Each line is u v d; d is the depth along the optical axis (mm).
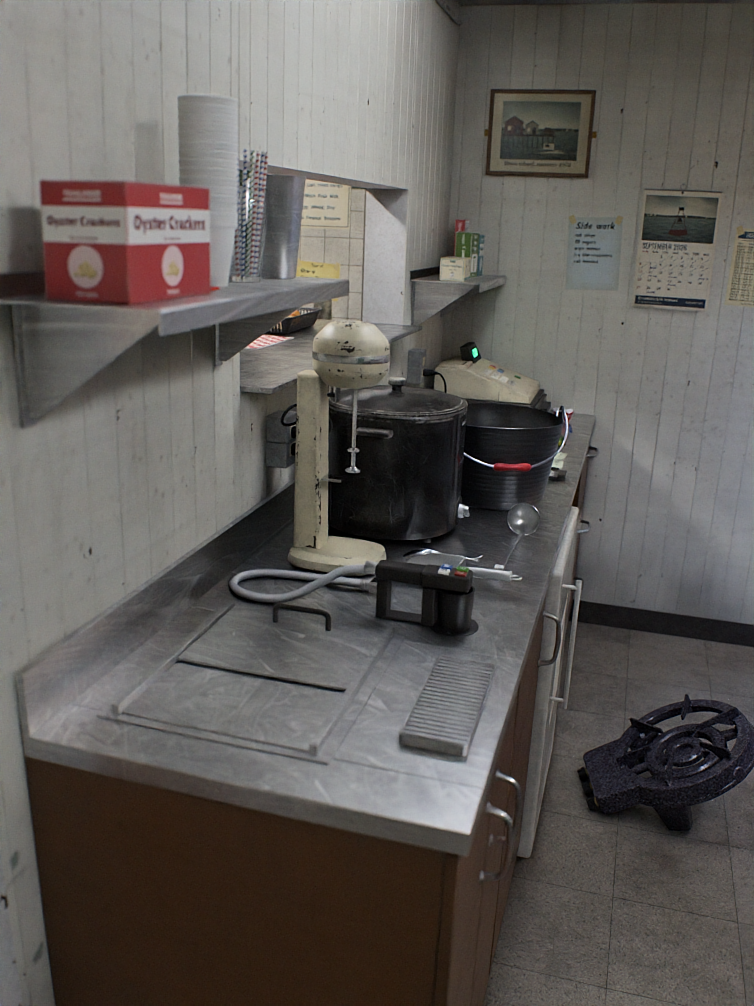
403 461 1972
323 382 1810
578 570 3756
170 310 1029
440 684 1396
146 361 1455
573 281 3432
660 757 2596
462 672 1434
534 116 3296
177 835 1213
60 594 1304
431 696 1357
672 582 3656
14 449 1162
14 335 1129
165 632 1572
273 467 2044
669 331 3386
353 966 1191
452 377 3230
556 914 2171
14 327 1125
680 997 1931
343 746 1251
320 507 1873
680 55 3108
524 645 1574
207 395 1682
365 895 1150
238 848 1188
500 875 1367
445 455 2009
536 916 2163
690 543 3590
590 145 3262
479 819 1267
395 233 2931
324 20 2008
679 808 2432
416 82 2812
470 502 2317
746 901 2225
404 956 1161
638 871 2327
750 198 3176
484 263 3510
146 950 1297
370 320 3038
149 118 1371
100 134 1254
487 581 1852
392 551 2000
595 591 3761
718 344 3348
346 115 2227
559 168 3324
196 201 1159
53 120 1151
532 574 1897
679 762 2546
